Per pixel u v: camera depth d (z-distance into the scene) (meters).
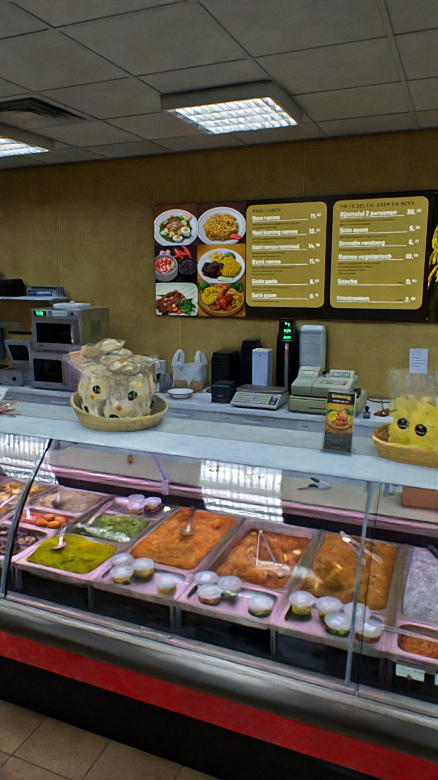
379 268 3.997
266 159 4.191
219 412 4.018
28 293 5.088
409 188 3.854
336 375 3.866
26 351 4.813
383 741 1.504
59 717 2.350
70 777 2.089
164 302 4.709
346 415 2.006
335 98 3.098
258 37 2.288
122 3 1.996
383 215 3.923
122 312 4.911
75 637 1.889
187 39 2.305
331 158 4.013
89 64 2.575
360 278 4.060
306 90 2.958
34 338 4.547
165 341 4.800
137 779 2.079
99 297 4.973
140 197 4.643
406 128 3.755
